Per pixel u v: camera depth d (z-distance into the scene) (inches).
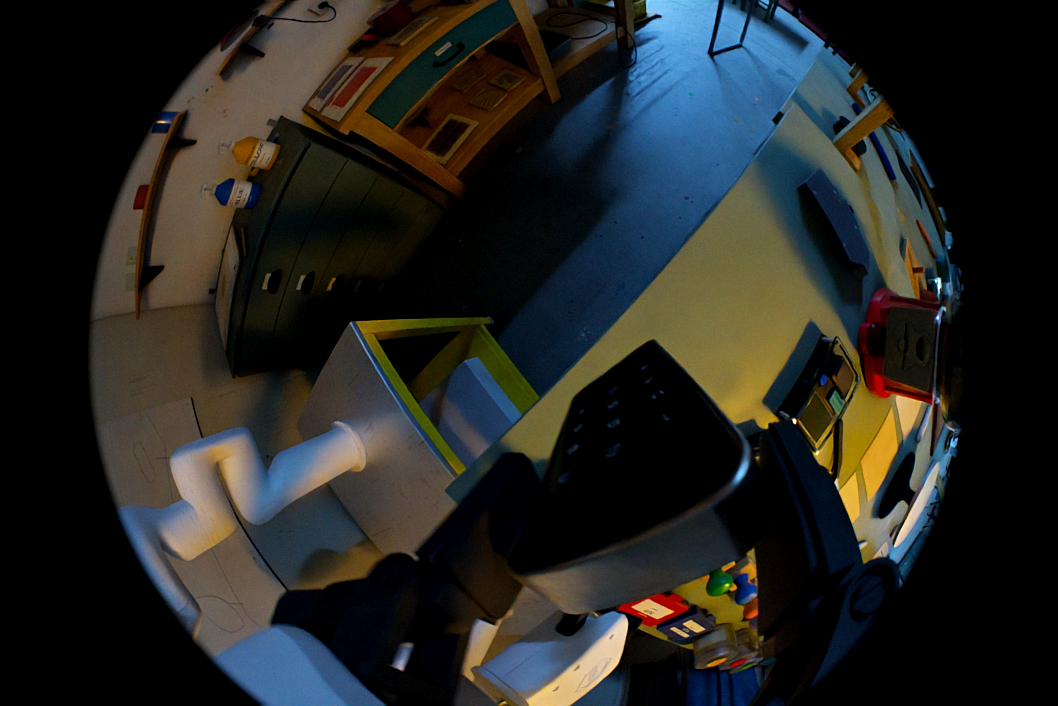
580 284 42.78
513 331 46.86
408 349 53.58
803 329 7.36
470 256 47.28
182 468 5.00
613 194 39.10
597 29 25.38
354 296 41.91
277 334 31.04
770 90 22.29
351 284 39.26
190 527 3.73
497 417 35.70
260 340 28.29
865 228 4.86
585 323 43.38
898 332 3.39
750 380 8.40
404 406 18.20
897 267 3.91
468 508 2.08
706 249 8.33
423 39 13.97
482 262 46.81
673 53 28.13
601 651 3.98
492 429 36.16
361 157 31.23
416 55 15.62
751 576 7.95
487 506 2.11
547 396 10.76
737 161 31.11
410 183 45.54
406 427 18.00
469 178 45.37
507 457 2.75
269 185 18.20
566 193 41.18
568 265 42.88
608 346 9.87
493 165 43.77
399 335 24.19
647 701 14.50
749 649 6.25
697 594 9.77
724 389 8.77
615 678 24.80
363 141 36.42
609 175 38.71
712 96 28.91
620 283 41.01
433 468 17.84
